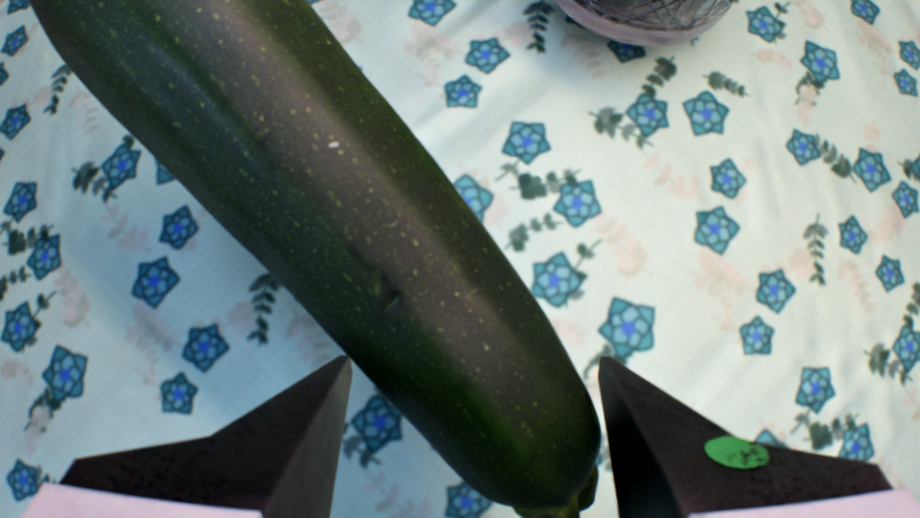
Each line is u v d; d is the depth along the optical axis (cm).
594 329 21.5
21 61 23.7
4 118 23.0
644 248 22.3
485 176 22.8
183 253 21.8
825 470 8.2
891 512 7.0
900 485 20.3
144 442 20.1
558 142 23.2
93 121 23.0
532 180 22.8
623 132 23.4
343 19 24.3
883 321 21.8
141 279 21.5
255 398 20.6
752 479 8.2
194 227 22.0
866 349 21.6
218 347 21.0
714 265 22.2
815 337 21.6
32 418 20.0
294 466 9.1
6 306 21.0
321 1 24.5
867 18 25.4
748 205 22.8
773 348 21.5
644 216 22.6
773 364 21.4
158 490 7.9
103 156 22.6
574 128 23.3
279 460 8.9
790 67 24.4
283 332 21.2
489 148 23.0
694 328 21.6
